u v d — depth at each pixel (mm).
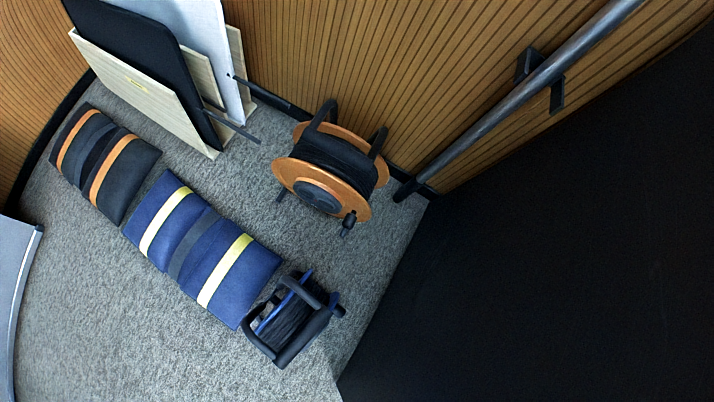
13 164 419
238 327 627
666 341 93
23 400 273
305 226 729
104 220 591
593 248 209
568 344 181
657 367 90
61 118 583
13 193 447
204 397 554
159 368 542
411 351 429
